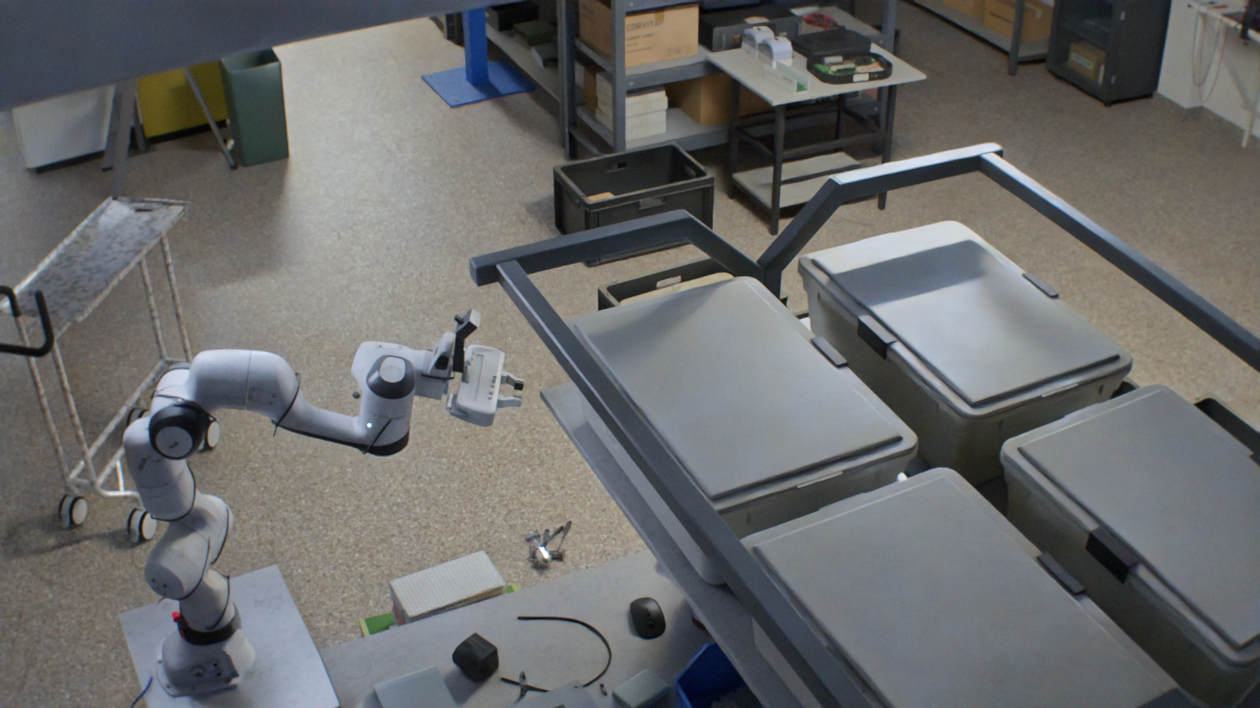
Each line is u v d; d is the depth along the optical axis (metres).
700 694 2.477
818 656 1.490
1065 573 1.764
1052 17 7.385
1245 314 5.434
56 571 4.125
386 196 6.294
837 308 2.373
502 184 6.381
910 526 1.849
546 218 6.093
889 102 5.843
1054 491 1.916
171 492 2.381
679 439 2.018
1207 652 1.655
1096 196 6.328
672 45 5.948
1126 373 2.198
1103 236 2.305
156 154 6.770
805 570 1.779
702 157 6.617
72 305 3.813
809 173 6.168
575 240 2.280
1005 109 7.187
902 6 8.591
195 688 2.616
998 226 6.050
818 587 1.751
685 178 5.979
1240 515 1.847
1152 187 6.430
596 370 1.961
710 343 2.231
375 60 7.777
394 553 4.245
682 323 2.282
